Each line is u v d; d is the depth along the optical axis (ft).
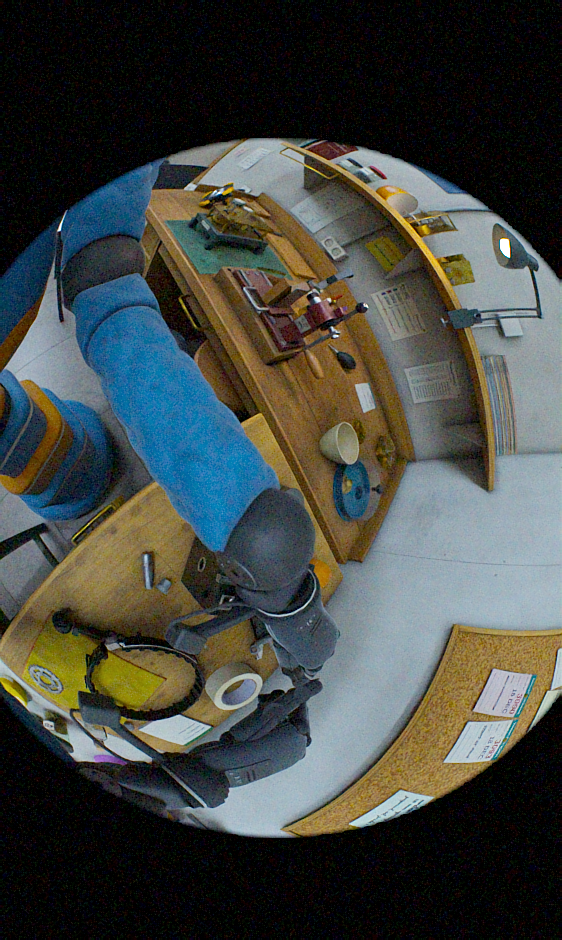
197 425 0.345
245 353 1.240
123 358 0.303
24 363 1.345
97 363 0.314
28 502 1.119
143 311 0.322
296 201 1.016
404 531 1.936
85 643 0.525
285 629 0.555
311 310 0.996
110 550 0.703
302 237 1.509
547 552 0.665
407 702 0.670
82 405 2.107
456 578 1.202
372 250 1.294
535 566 0.707
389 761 0.323
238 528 0.388
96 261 0.169
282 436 1.461
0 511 1.294
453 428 2.087
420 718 0.506
